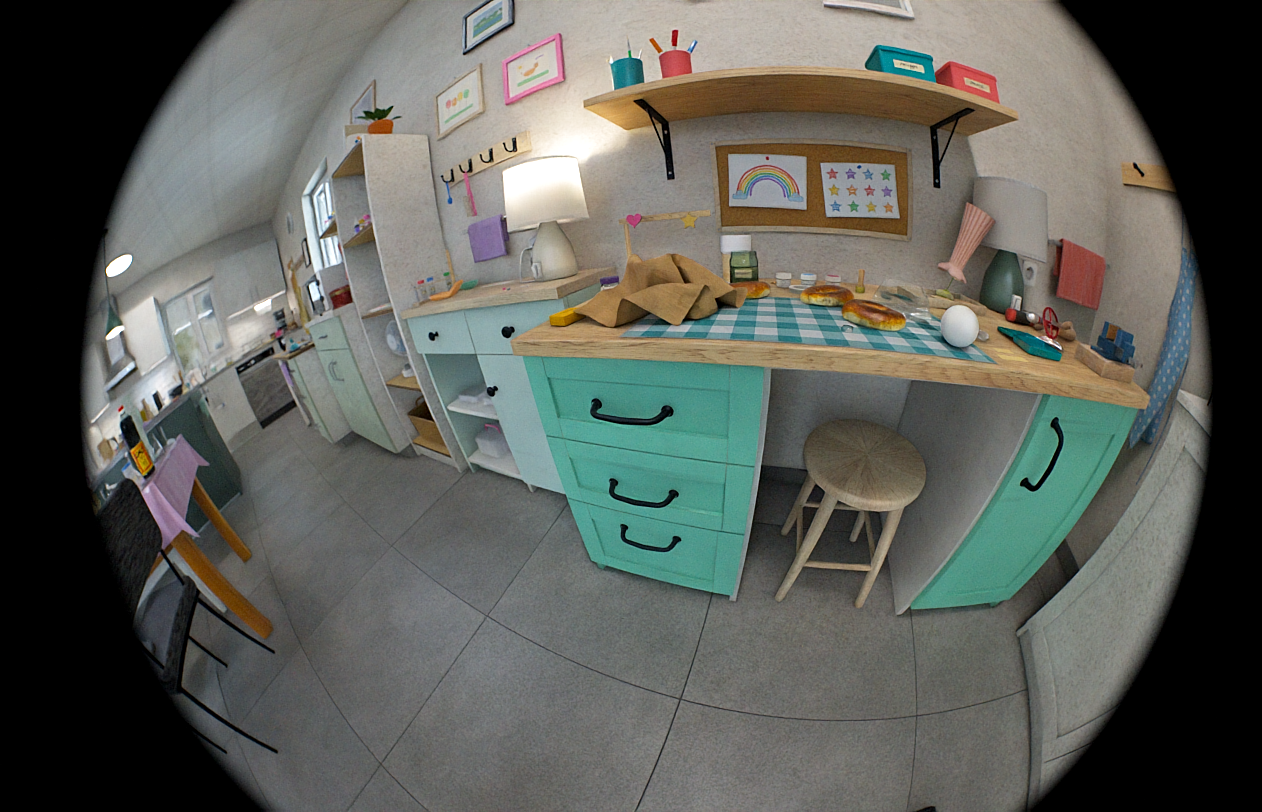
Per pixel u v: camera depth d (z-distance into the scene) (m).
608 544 0.787
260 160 0.924
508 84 0.738
